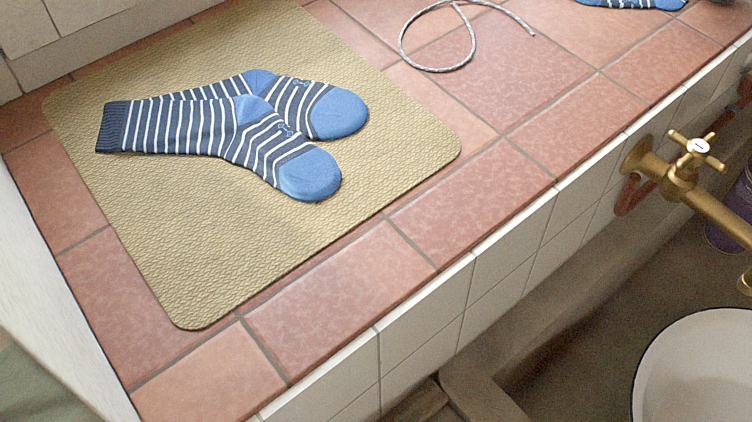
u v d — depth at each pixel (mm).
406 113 622
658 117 645
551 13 730
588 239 779
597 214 728
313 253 519
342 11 734
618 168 662
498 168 580
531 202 561
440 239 530
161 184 567
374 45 694
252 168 573
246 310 489
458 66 666
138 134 596
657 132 682
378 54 684
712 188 954
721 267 939
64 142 601
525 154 590
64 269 513
